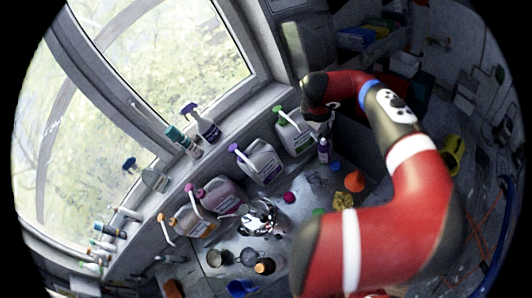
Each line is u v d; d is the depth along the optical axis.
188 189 0.604
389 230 0.102
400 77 0.978
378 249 0.097
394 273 0.081
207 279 0.729
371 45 0.558
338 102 0.374
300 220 0.751
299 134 0.761
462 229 0.052
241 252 0.722
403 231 0.093
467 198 0.722
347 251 0.110
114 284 0.672
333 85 0.334
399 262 0.081
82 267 0.362
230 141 0.703
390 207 0.126
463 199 0.761
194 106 0.567
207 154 0.697
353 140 1.158
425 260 0.067
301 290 0.131
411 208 0.105
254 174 0.727
